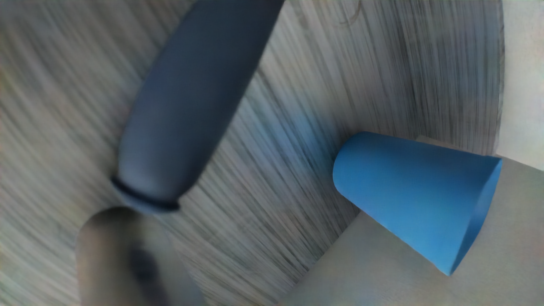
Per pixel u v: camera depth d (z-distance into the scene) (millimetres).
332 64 167
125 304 64
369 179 164
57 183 92
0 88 68
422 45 199
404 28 201
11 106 73
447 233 121
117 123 103
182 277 87
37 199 87
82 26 83
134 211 112
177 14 105
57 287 98
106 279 72
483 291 155
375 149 170
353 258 223
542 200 173
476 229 159
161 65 87
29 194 84
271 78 144
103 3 86
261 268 182
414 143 166
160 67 87
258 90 141
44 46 76
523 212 177
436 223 127
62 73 84
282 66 146
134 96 105
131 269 77
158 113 84
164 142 86
